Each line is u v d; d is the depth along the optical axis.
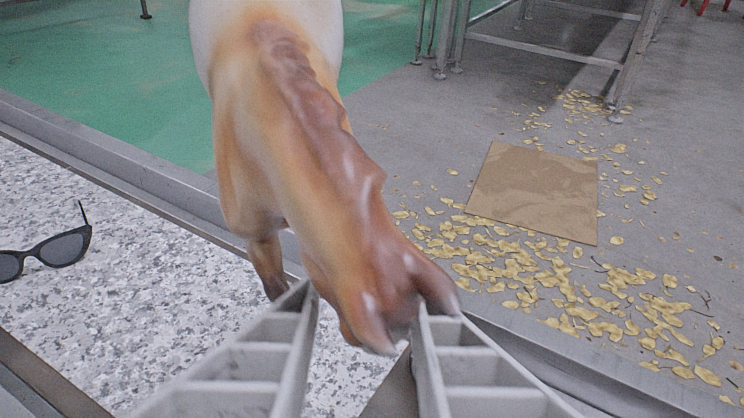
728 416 0.435
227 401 0.076
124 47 2.903
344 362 0.517
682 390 0.455
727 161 2.094
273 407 0.071
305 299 0.106
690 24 4.201
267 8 0.133
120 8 3.629
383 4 4.202
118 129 2.036
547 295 1.357
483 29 3.692
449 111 2.377
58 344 0.517
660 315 1.317
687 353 1.214
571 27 3.889
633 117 2.438
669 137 2.265
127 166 0.762
